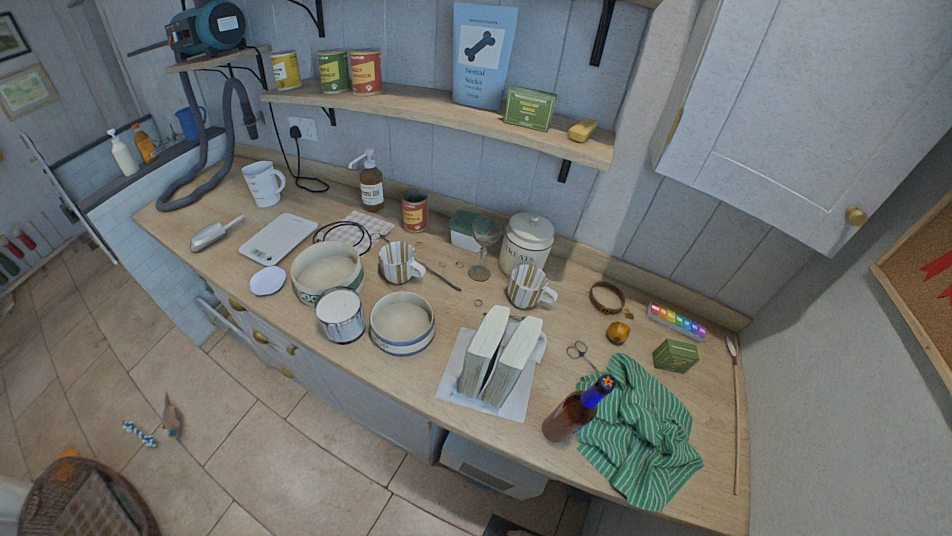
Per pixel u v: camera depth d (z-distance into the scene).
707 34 0.309
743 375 0.652
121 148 0.873
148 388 1.373
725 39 0.289
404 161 0.956
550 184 0.787
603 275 0.874
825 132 0.281
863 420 0.278
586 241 0.848
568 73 0.576
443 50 0.657
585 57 0.536
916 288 0.237
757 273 0.624
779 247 0.553
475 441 0.577
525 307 0.763
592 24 0.482
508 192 0.865
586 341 0.717
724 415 0.580
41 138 1.591
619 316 0.773
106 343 1.515
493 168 0.834
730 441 0.537
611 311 0.763
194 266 0.817
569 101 0.618
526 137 0.534
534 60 0.589
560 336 0.724
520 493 1.008
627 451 0.537
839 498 0.263
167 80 1.182
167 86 1.217
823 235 0.361
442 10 0.585
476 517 1.156
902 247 0.271
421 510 1.168
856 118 0.241
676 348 0.627
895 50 0.164
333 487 1.200
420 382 0.632
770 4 0.225
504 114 0.611
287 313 0.726
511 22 0.486
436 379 0.639
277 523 1.063
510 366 0.473
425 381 0.635
